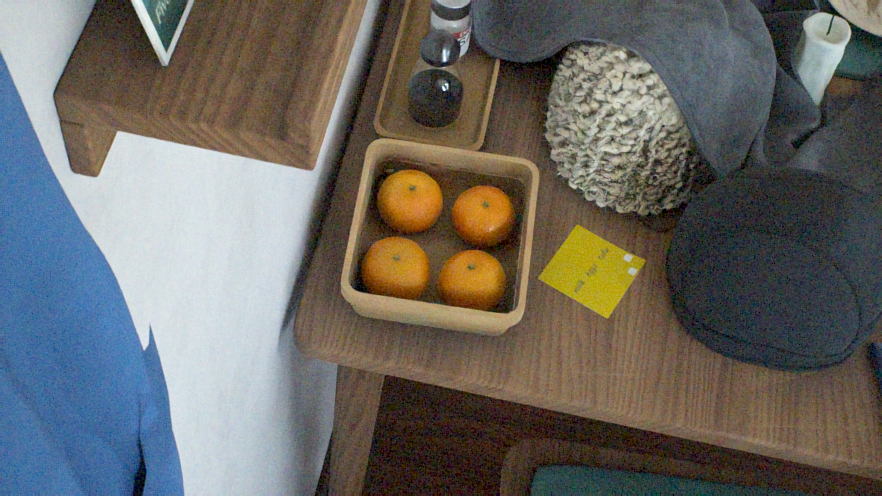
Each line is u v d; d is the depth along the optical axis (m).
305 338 1.224
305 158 0.534
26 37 0.496
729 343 1.221
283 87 0.544
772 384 1.237
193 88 0.540
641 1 1.267
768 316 1.157
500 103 1.394
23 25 0.490
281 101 0.540
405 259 1.219
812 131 1.377
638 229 1.320
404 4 1.460
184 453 0.927
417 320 1.224
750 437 1.205
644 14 1.252
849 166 1.339
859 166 1.337
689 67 1.233
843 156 1.349
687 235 1.192
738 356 1.240
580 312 1.263
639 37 1.235
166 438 0.562
